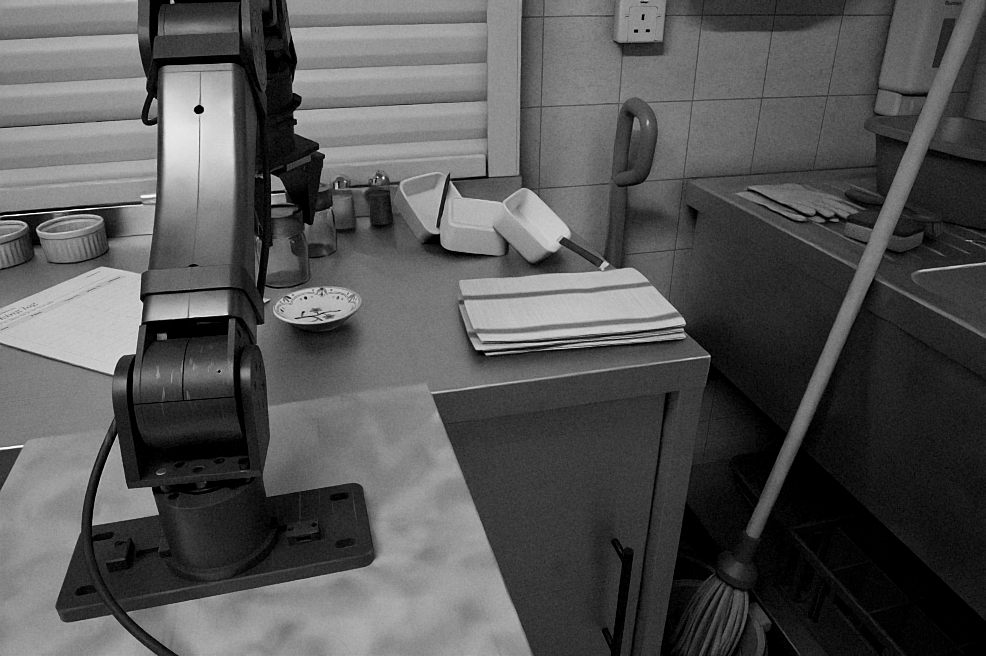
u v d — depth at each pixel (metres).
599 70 1.231
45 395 0.661
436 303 0.844
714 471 1.646
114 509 0.489
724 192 1.267
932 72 1.285
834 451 1.027
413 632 0.396
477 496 0.766
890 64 1.325
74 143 1.016
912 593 1.236
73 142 1.015
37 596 0.418
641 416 0.771
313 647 0.387
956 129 1.276
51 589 0.423
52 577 0.432
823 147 1.408
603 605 0.897
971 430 0.789
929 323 0.826
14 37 0.959
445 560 0.446
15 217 1.028
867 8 1.298
